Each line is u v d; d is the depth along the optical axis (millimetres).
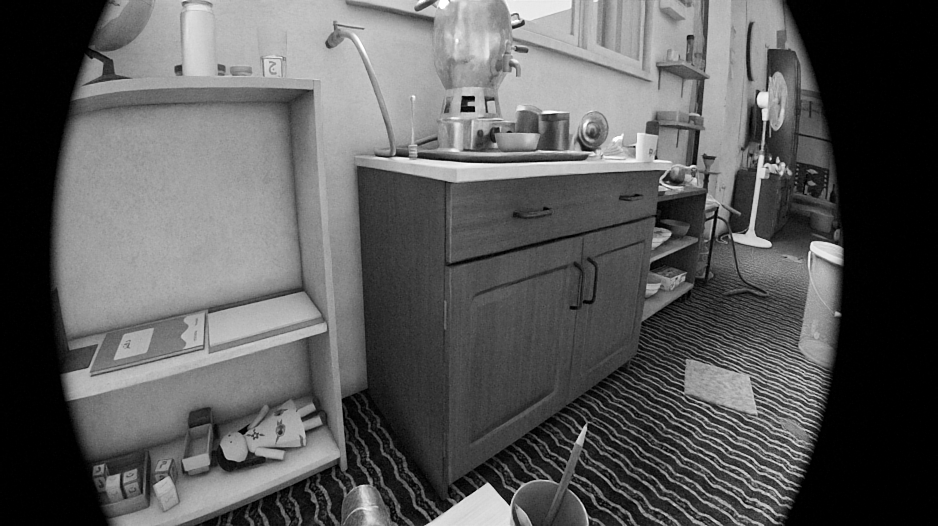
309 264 870
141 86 502
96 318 689
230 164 815
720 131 2846
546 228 808
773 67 3600
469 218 666
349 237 1042
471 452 798
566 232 856
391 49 1010
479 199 672
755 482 780
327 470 870
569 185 829
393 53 1016
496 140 837
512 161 717
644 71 1800
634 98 1835
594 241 939
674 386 1172
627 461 893
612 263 1021
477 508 426
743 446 897
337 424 837
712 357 1325
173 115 723
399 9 971
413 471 878
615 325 1107
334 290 1045
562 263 870
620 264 1052
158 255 754
